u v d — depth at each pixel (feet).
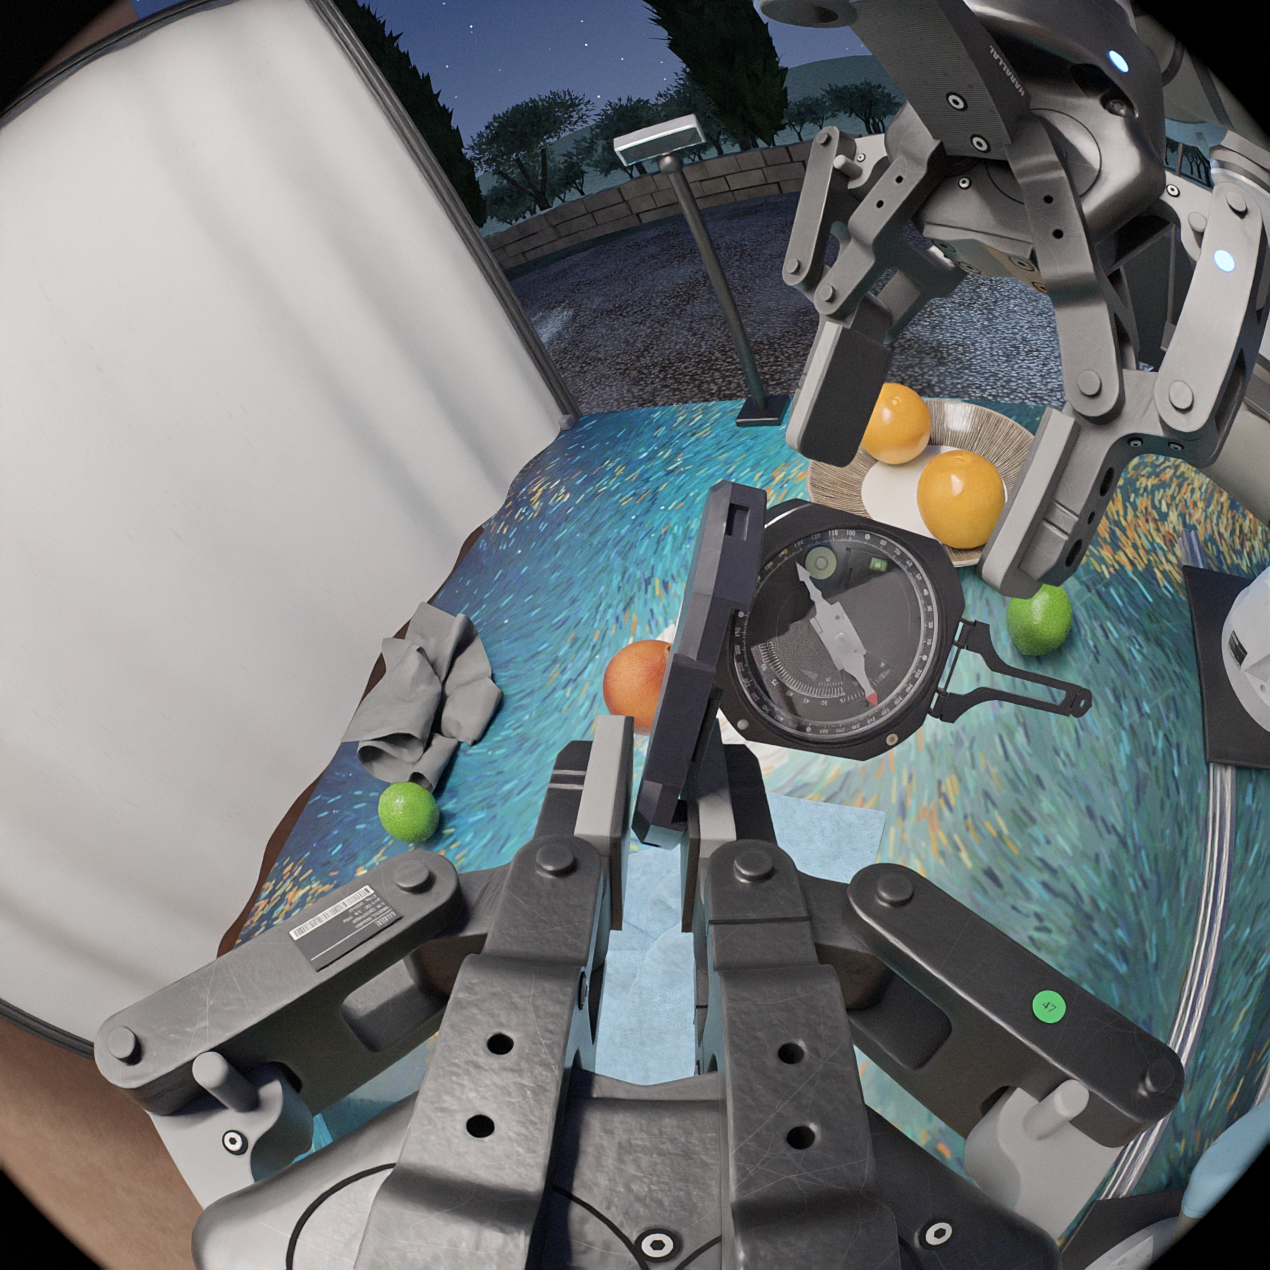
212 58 0.760
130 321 1.119
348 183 1.603
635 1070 0.975
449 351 2.271
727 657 0.475
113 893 1.278
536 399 2.686
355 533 2.050
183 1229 0.761
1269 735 0.647
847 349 0.417
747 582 0.240
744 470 2.065
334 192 1.567
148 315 1.163
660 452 2.359
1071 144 0.170
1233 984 0.459
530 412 2.673
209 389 1.447
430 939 0.208
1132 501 1.267
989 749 1.119
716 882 0.222
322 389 1.788
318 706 1.969
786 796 1.268
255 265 1.430
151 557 1.357
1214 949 0.521
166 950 1.404
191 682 1.531
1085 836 0.892
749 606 0.238
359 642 2.197
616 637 1.802
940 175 0.274
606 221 20.169
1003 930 0.875
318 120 1.346
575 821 0.284
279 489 1.775
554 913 0.207
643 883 1.263
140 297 1.110
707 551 0.251
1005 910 0.898
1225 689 0.782
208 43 0.686
